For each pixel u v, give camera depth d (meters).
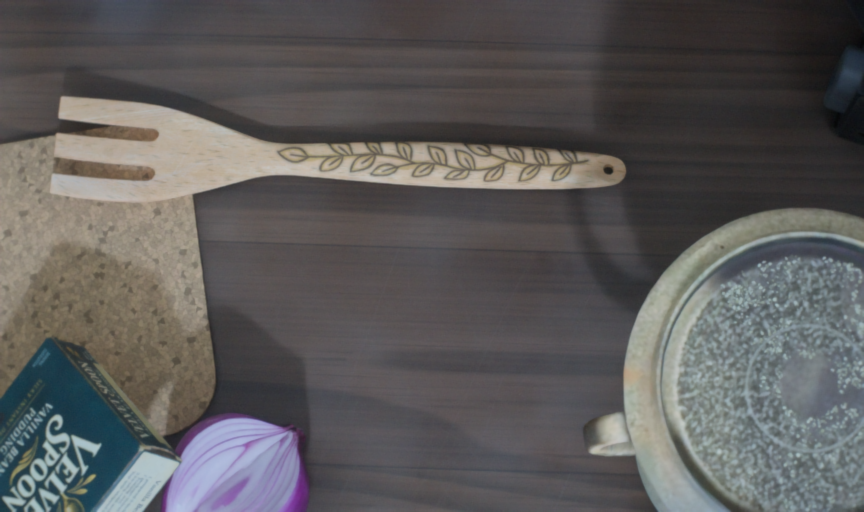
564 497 0.919
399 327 0.944
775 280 0.790
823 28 0.980
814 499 0.765
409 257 0.953
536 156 0.950
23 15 0.995
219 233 0.960
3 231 0.959
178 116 0.965
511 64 0.979
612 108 0.971
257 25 0.989
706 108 0.970
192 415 0.931
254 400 0.936
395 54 0.983
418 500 0.921
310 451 0.929
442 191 0.962
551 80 0.976
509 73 0.978
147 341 0.941
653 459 0.770
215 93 0.980
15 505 0.865
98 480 0.848
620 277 0.948
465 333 0.942
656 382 0.771
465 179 0.950
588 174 0.948
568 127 0.969
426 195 0.962
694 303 0.789
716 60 0.977
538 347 0.939
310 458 0.928
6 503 0.869
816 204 0.955
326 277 0.952
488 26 0.985
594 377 0.934
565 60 0.979
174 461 0.864
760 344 0.783
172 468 0.865
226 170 0.957
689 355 0.783
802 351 0.782
